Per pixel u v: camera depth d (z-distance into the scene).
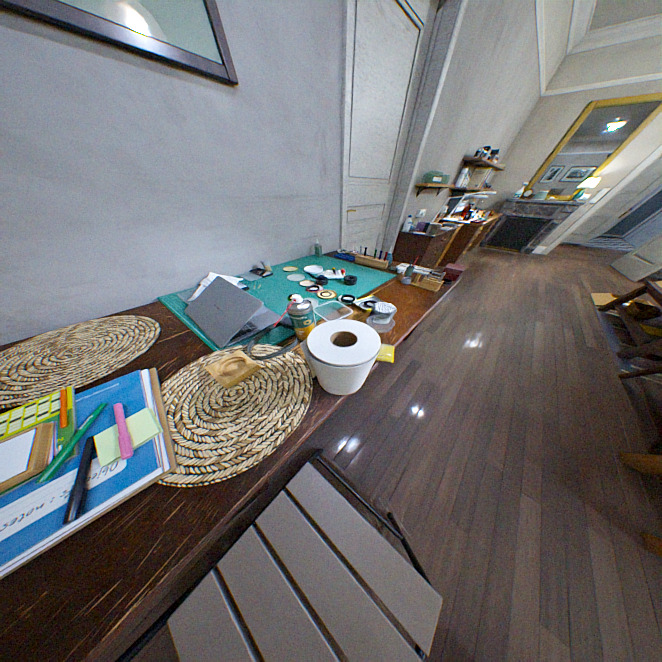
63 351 0.468
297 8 0.523
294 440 0.324
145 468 0.270
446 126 1.365
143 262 0.619
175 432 0.326
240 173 0.659
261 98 0.582
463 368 1.246
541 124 2.591
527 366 1.275
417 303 0.715
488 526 0.666
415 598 0.337
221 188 0.647
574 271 2.818
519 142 2.803
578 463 0.827
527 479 0.777
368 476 0.771
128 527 0.239
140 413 0.324
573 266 3.005
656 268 2.354
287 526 0.403
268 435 0.324
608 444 0.893
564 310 1.887
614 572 0.592
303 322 0.433
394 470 0.790
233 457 0.297
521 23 1.260
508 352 1.379
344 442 0.870
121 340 0.505
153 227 0.585
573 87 2.280
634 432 0.941
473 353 1.361
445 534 0.648
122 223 0.534
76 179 0.441
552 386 1.150
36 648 0.176
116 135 0.443
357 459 0.817
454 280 0.891
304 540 0.388
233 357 0.435
